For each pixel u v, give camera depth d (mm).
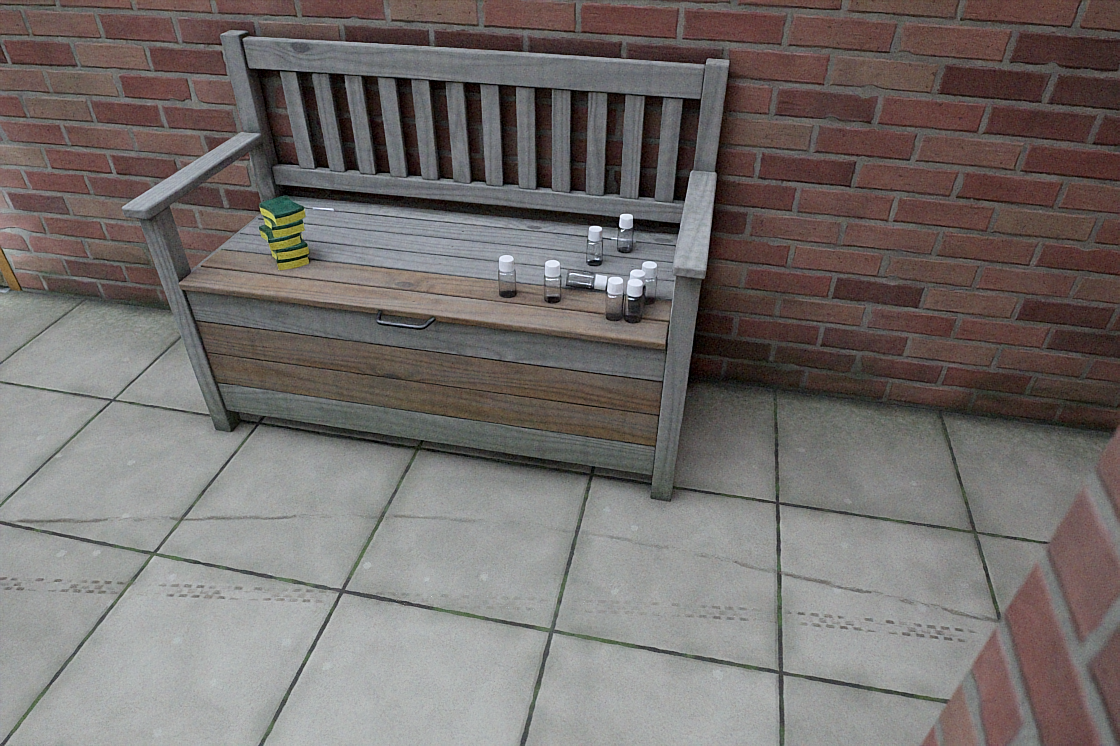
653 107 1709
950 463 1875
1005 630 539
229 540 1652
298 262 1704
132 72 1918
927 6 1476
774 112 1662
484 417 1729
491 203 1884
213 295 1672
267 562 1605
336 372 1739
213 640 1452
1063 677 453
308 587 1555
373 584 1564
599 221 1910
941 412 2036
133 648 1434
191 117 1964
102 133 2050
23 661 1405
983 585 1577
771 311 1966
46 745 1278
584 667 1419
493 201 1879
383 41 1741
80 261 2357
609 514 1729
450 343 1617
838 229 1794
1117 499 424
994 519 1726
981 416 2024
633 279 1507
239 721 1322
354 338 1664
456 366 1653
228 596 1534
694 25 1587
